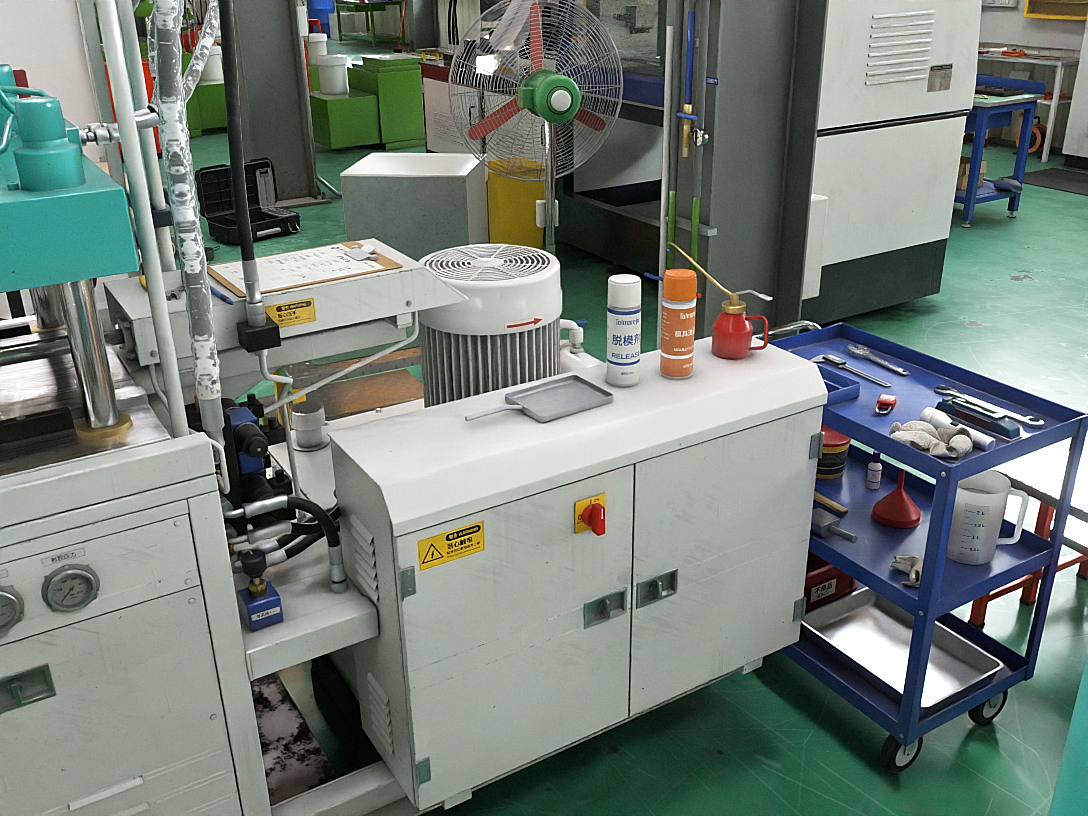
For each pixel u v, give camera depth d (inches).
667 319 79.84
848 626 107.17
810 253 144.40
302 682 109.76
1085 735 7.89
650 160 262.95
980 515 91.49
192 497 63.09
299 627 71.23
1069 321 207.09
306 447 96.27
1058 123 359.19
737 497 82.62
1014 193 279.42
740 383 80.70
